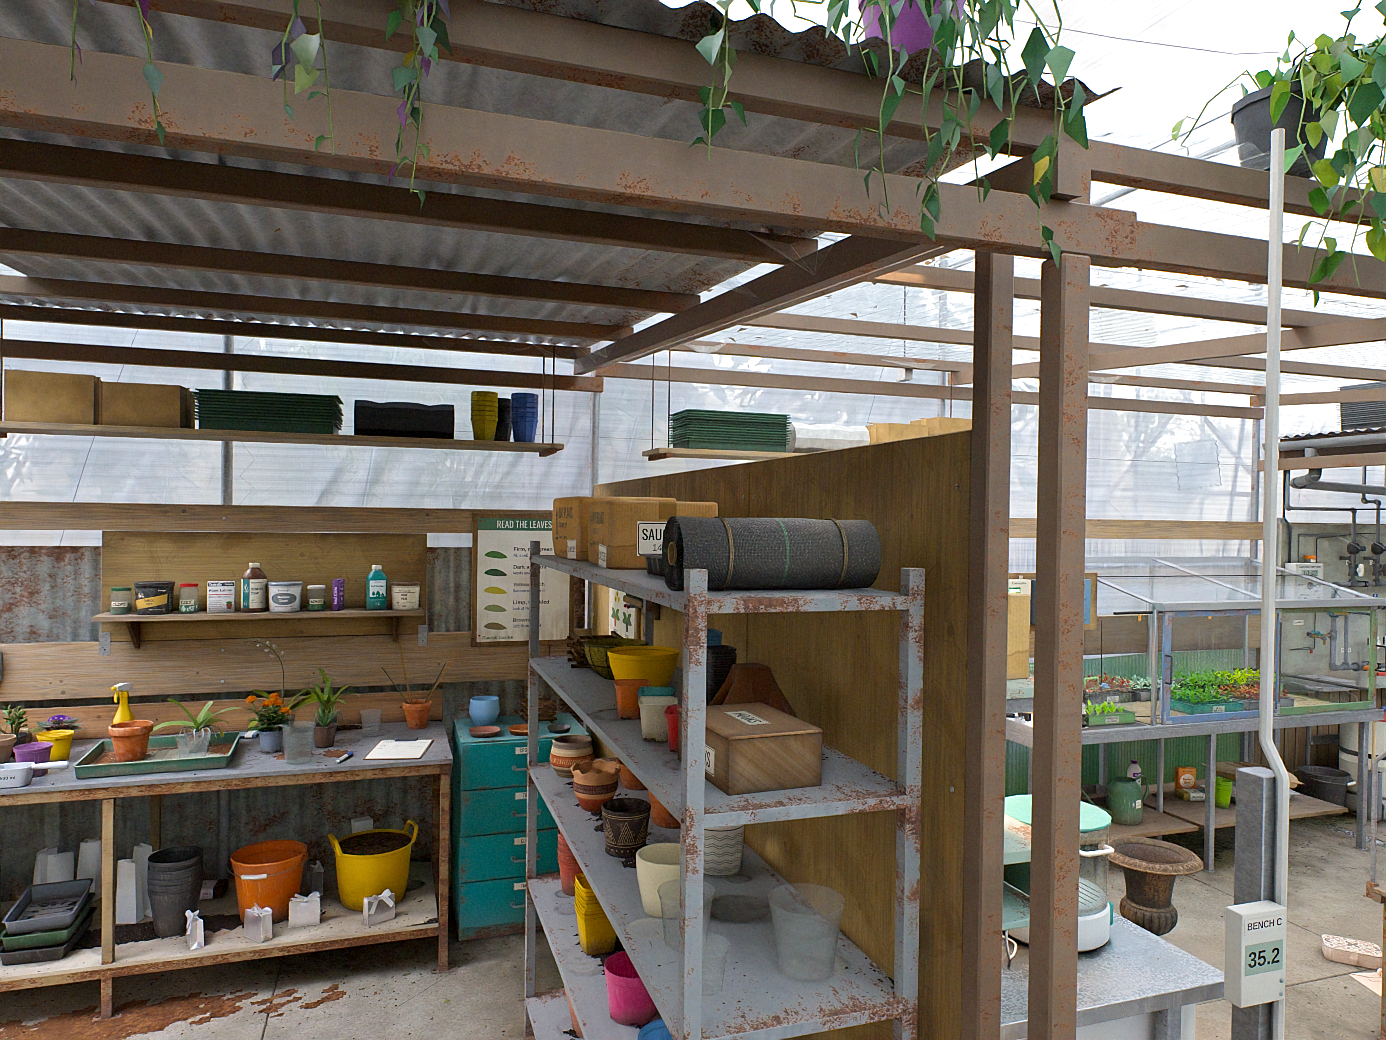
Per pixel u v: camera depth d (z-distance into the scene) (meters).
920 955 1.740
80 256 2.340
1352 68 1.543
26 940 3.259
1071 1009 1.287
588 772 2.662
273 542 4.108
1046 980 1.282
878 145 1.476
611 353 3.741
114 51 1.239
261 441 3.952
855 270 1.797
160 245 2.396
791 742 1.665
